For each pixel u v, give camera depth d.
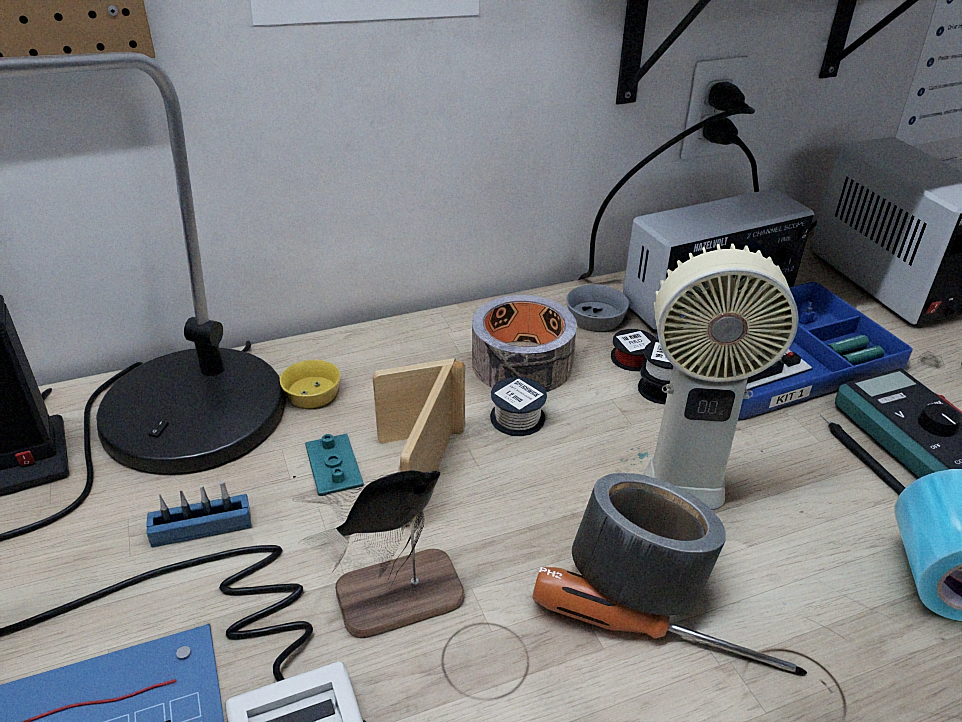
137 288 0.833
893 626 0.617
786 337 0.607
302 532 0.683
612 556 0.585
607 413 0.812
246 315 0.896
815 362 0.880
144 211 0.792
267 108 0.780
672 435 0.673
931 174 0.919
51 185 0.748
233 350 0.857
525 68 0.853
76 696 0.561
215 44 0.732
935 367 0.880
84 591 0.633
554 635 0.607
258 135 0.791
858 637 0.609
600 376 0.860
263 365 0.836
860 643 0.605
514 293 0.989
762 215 0.910
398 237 0.911
